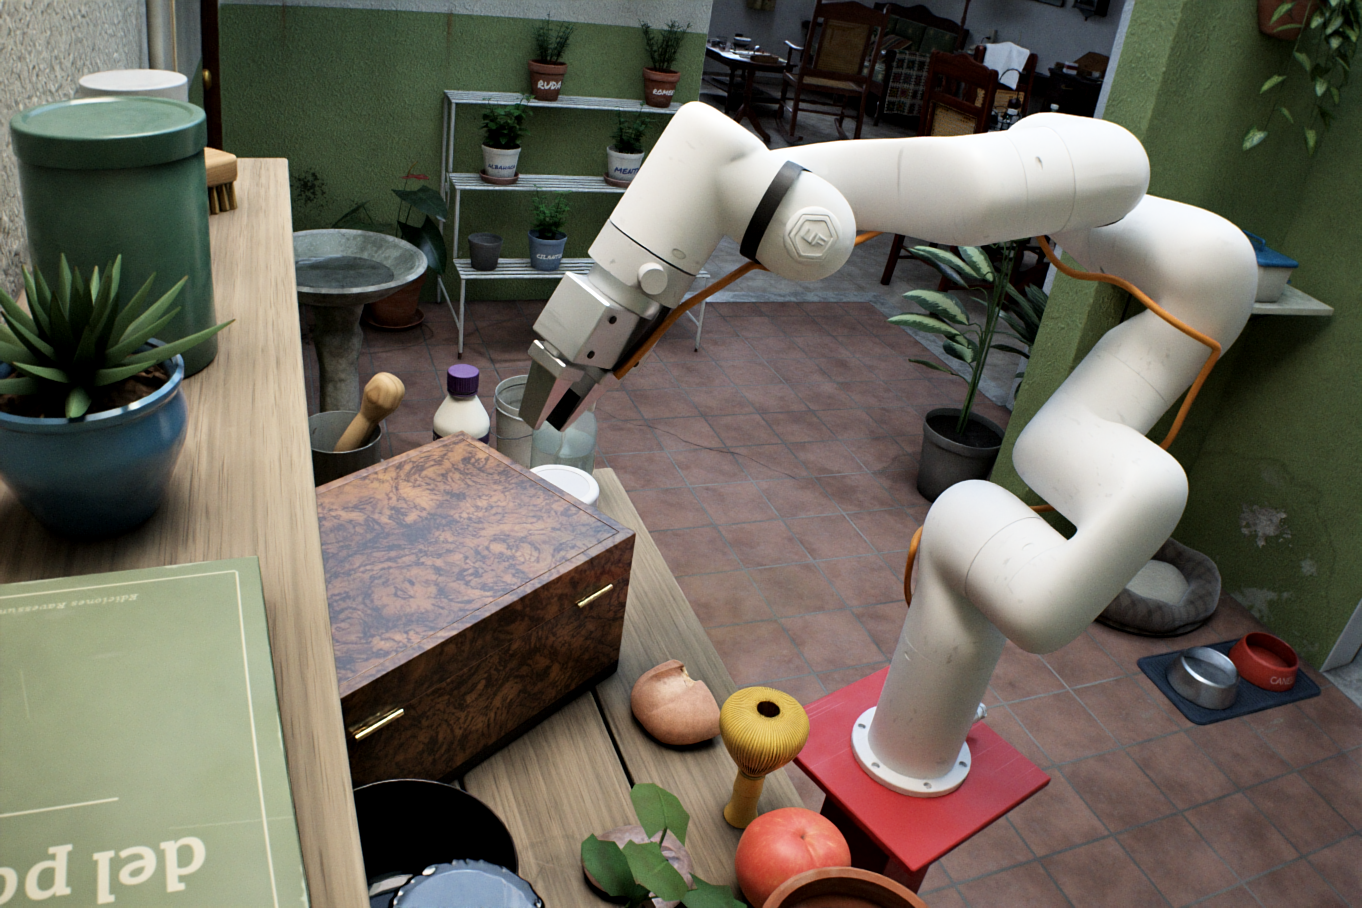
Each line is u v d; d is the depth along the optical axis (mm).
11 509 387
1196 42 2095
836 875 625
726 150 665
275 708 295
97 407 359
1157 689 2374
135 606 323
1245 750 2214
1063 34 7192
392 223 3588
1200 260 762
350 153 3404
